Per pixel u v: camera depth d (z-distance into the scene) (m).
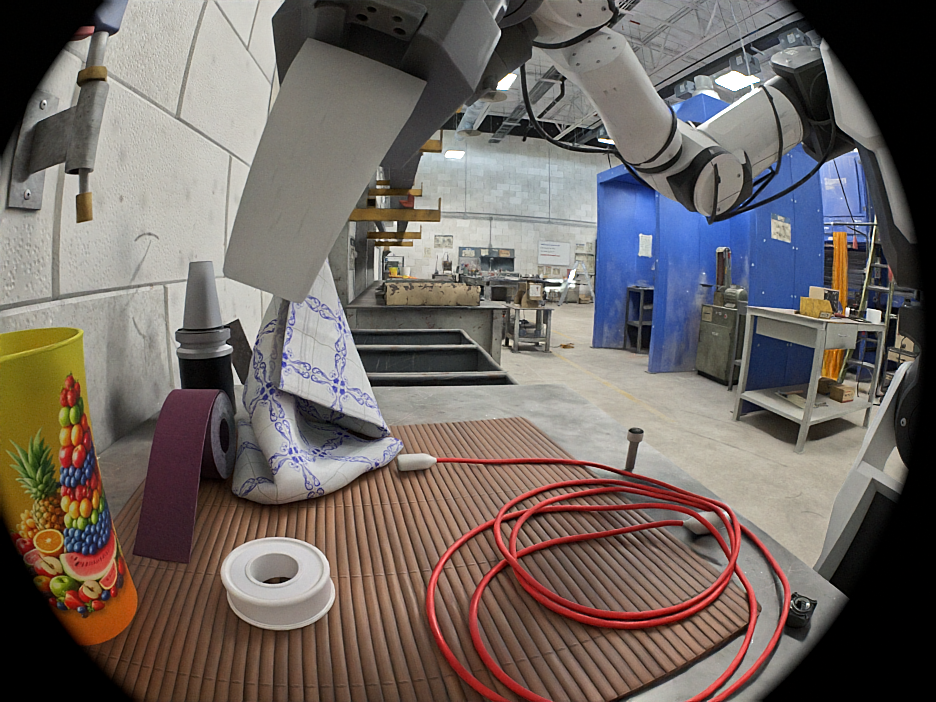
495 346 1.654
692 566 0.177
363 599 0.169
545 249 13.283
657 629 0.138
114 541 0.124
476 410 0.460
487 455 0.337
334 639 0.141
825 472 1.697
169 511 0.190
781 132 0.337
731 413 2.903
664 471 0.302
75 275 0.249
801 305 2.161
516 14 0.141
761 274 2.688
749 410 2.875
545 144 12.731
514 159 12.703
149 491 0.195
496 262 13.153
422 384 0.915
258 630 0.137
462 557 0.206
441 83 0.092
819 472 1.717
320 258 0.090
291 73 0.081
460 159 12.515
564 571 0.190
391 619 0.157
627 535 0.217
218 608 0.144
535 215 13.079
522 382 3.937
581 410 0.459
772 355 2.826
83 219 0.187
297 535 0.215
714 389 3.605
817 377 1.929
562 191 13.050
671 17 5.388
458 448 0.351
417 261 12.886
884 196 0.220
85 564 0.099
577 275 13.515
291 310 0.289
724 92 7.332
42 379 0.090
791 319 2.164
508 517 0.241
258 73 0.639
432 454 0.338
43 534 0.083
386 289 1.603
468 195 12.734
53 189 0.202
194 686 0.096
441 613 0.163
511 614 0.161
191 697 0.090
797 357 2.885
